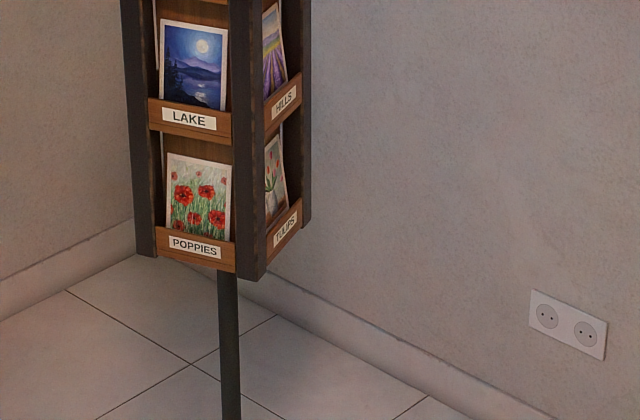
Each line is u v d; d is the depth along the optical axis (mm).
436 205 2927
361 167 3038
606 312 2720
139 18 2073
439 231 2947
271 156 2240
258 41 2035
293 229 2302
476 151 2800
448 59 2766
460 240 2915
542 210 2739
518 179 2753
